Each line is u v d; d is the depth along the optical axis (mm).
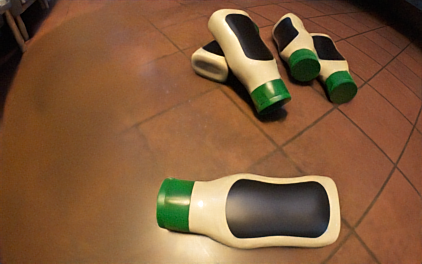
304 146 272
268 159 259
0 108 317
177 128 287
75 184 224
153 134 280
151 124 291
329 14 632
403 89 373
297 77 335
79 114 300
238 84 347
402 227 188
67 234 182
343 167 251
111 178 234
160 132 282
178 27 491
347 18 635
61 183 223
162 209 167
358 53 453
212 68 325
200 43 434
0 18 390
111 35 485
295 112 310
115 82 352
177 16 542
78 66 393
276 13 575
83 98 325
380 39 551
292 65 319
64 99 325
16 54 509
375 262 167
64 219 193
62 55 437
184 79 354
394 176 237
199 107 312
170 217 167
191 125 291
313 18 578
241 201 173
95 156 253
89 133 276
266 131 286
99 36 489
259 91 266
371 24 645
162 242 193
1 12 297
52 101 323
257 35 293
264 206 171
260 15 554
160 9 592
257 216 166
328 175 244
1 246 141
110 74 369
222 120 297
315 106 320
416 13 763
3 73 428
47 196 208
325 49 347
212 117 300
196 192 177
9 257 136
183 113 305
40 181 220
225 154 263
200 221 166
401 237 179
